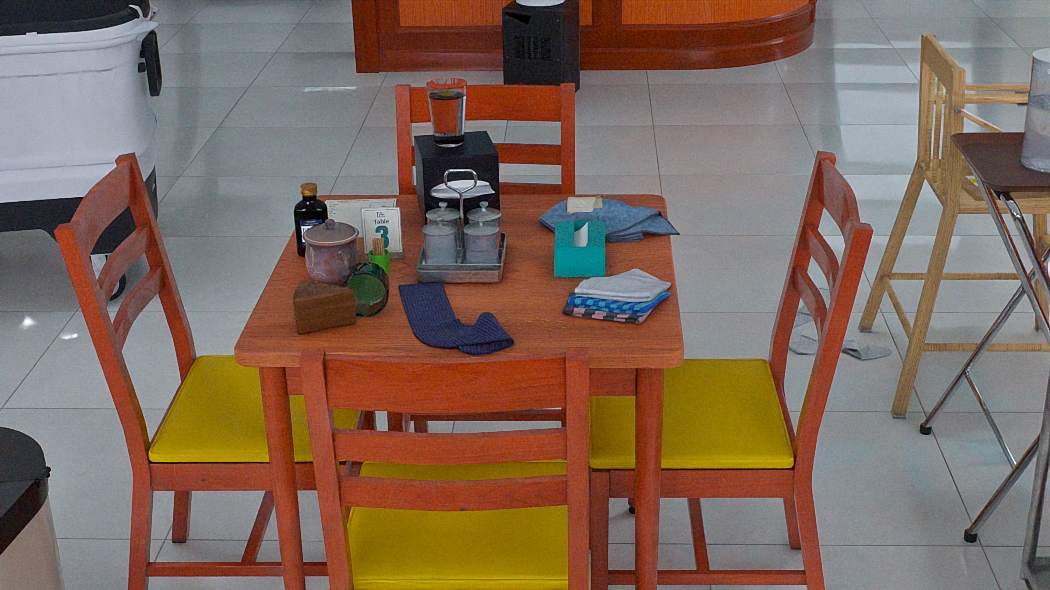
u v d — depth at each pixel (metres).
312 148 5.713
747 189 5.198
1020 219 2.873
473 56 6.669
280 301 2.570
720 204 5.065
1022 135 3.202
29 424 3.714
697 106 6.130
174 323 2.985
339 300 2.449
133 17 4.109
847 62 6.719
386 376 2.037
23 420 3.734
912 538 3.173
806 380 3.856
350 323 2.475
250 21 7.671
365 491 2.164
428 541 2.404
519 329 2.447
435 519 2.460
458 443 2.095
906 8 7.669
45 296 4.450
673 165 5.449
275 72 6.743
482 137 2.911
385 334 2.439
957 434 3.581
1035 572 2.802
